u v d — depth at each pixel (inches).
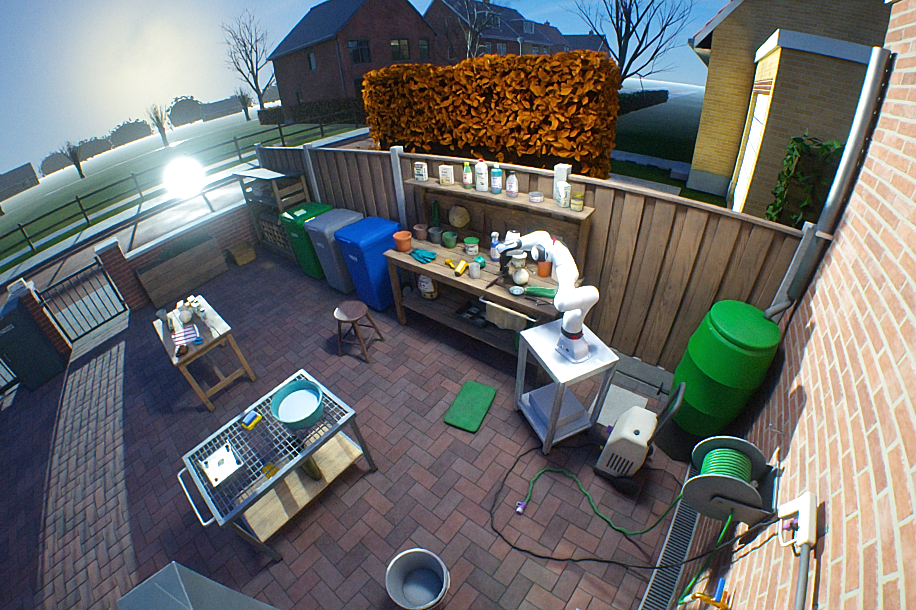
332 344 130.31
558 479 82.35
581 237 91.59
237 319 147.55
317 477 76.87
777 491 39.54
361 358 123.37
